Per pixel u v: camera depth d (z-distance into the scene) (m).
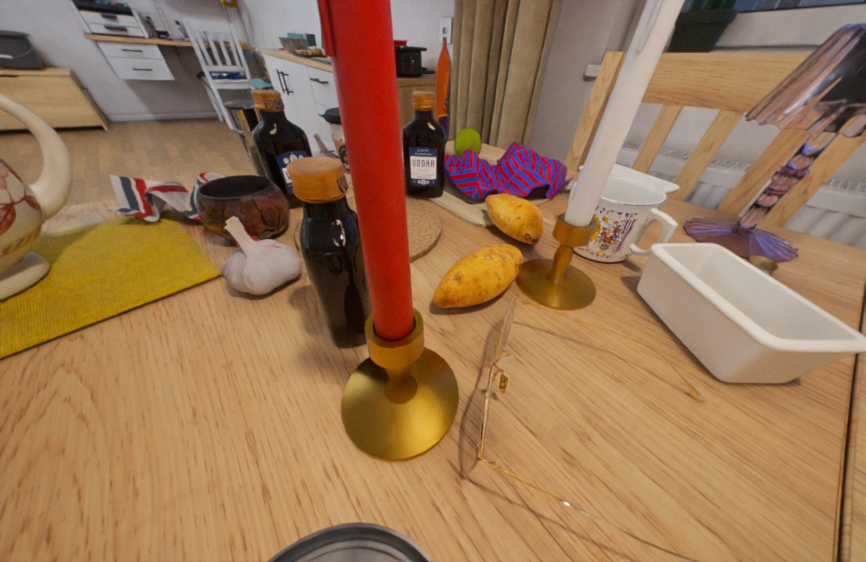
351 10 0.073
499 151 0.690
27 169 2.282
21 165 2.332
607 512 0.162
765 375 0.216
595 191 0.235
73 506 0.161
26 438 0.185
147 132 3.172
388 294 0.131
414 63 1.263
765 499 0.172
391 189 0.102
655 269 0.273
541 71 0.986
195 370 0.219
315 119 1.998
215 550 0.147
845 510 0.172
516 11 0.955
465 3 1.054
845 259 0.362
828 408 0.216
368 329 0.156
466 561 0.145
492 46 1.035
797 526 0.164
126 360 0.225
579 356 0.238
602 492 0.168
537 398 0.208
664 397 0.214
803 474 0.183
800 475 0.182
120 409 0.198
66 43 3.021
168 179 2.282
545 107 1.211
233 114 0.403
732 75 0.524
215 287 0.289
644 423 0.199
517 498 0.164
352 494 0.163
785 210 0.508
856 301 0.304
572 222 0.256
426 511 0.158
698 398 0.213
